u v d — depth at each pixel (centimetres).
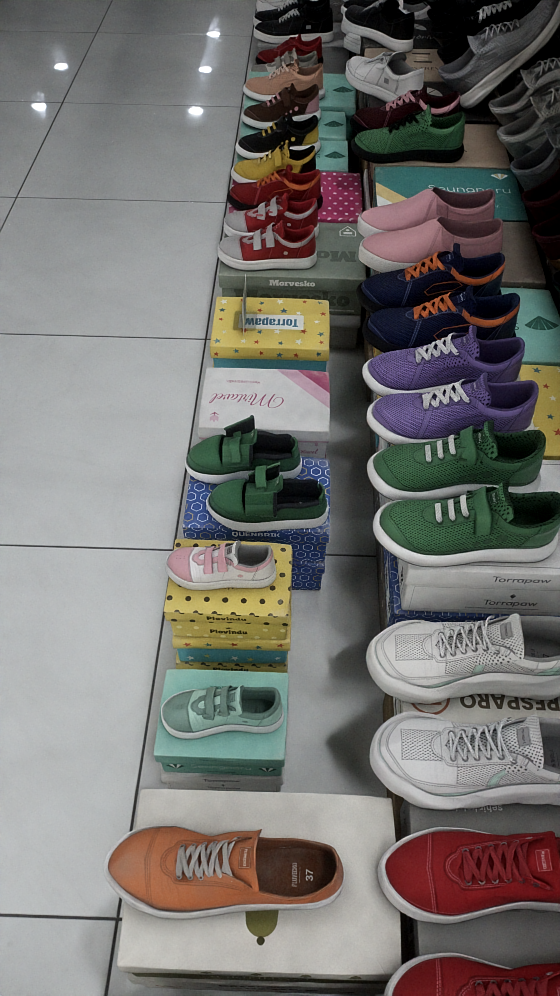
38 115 248.1
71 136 239.3
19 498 146.8
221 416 135.7
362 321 182.3
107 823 109.2
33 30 292.9
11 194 217.1
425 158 164.0
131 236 204.2
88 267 195.0
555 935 81.6
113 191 218.7
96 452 154.6
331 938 81.6
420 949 80.7
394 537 96.8
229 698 98.5
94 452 154.6
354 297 164.5
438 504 96.7
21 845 107.2
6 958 98.5
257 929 82.0
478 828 88.5
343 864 86.2
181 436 157.7
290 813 89.7
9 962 98.3
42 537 141.0
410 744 87.9
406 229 137.5
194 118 247.9
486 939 81.3
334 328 171.1
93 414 161.5
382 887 82.7
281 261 160.5
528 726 84.0
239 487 117.9
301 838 87.9
